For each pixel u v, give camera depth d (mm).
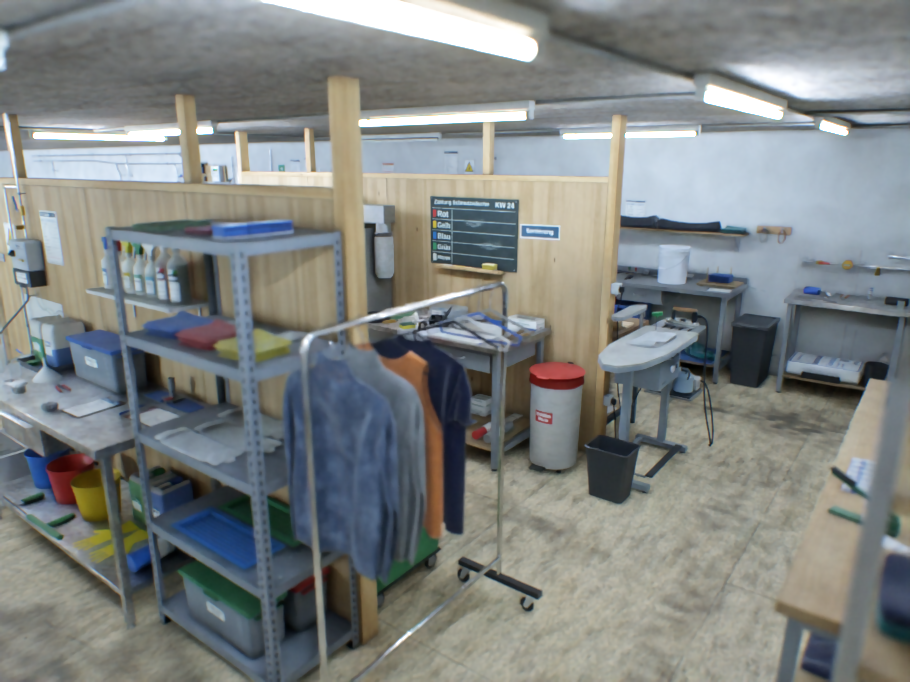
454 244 5067
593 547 3589
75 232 3684
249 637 2605
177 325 2580
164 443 2621
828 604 1778
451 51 1745
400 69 2089
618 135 4123
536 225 4610
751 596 3180
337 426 2087
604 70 2104
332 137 2318
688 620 3015
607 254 4337
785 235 6131
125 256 3158
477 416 5009
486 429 4644
